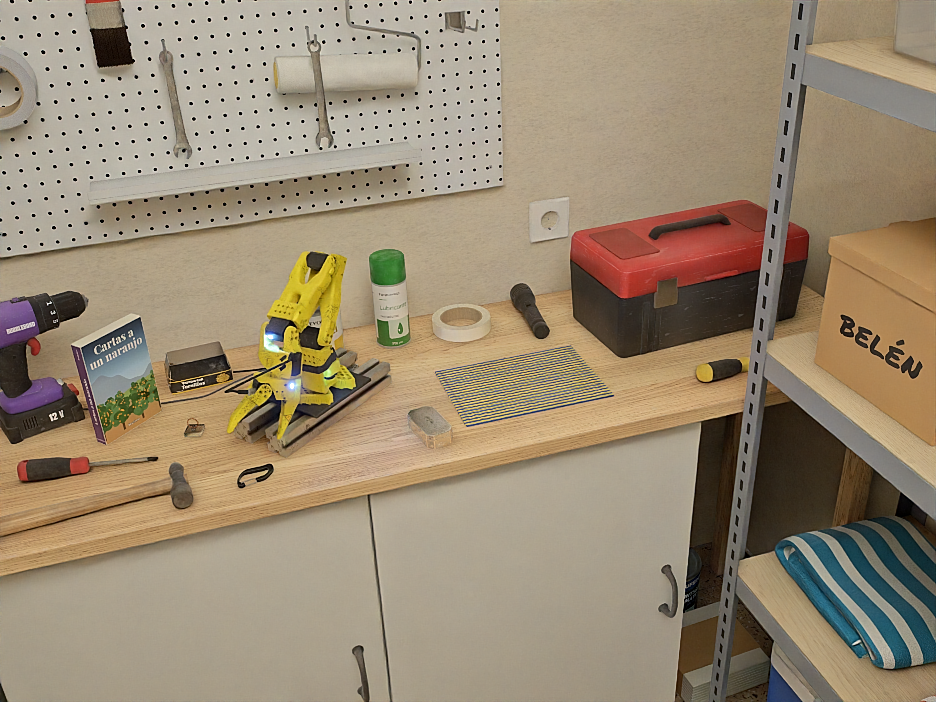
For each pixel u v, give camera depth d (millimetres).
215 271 1733
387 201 1753
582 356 1734
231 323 1789
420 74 1664
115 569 1395
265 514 1403
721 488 2363
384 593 1578
